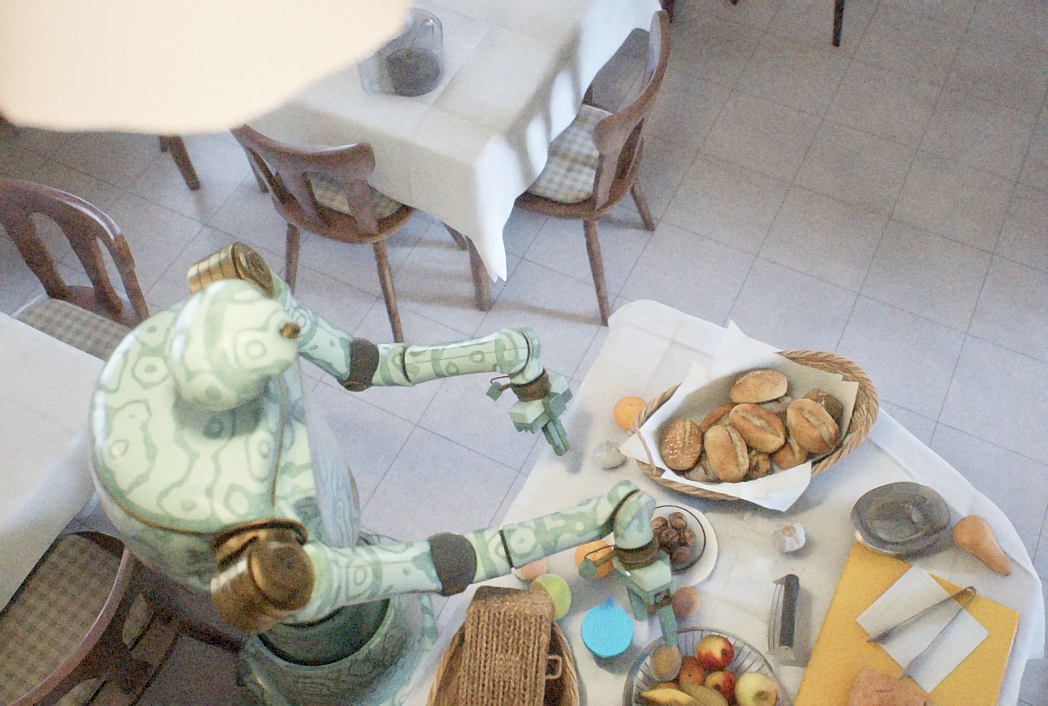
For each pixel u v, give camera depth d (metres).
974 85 3.439
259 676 2.173
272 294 1.490
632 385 1.974
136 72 0.531
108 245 2.193
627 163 2.604
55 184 3.281
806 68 3.498
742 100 3.422
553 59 2.471
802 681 1.652
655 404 1.806
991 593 1.741
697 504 1.837
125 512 1.229
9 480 1.891
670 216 3.160
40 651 1.988
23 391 1.994
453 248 3.109
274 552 1.210
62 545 2.110
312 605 1.242
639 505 1.473
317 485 1.379
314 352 1.614
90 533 2.148
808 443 1.802
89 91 0.537
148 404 1.254
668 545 1.732
